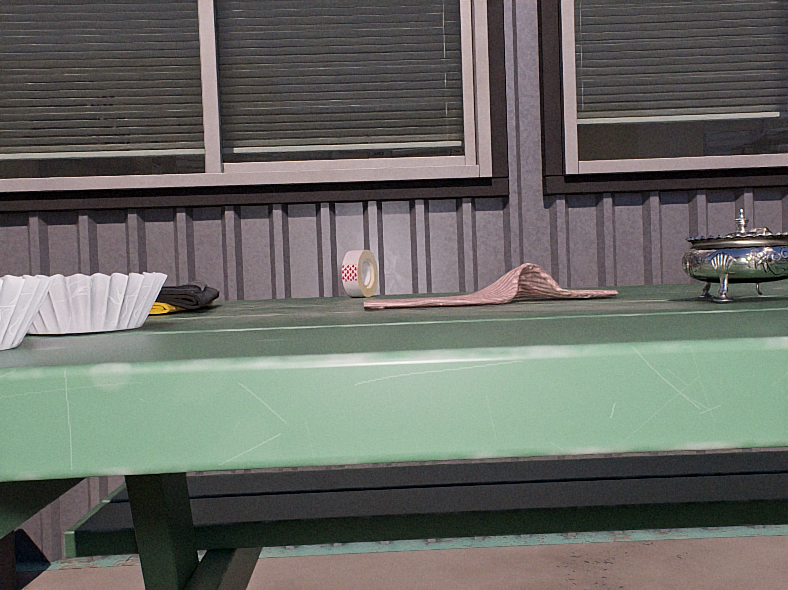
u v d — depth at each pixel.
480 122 2.092
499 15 2.112
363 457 0.238
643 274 2.180
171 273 2.138
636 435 0.240
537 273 0.569
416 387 0.238
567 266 2.154
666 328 0.289
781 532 2.144
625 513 1.025
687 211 2.180
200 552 2.138
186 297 0.591
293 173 2.079
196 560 0.958
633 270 2.179
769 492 1.061
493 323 0.351
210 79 2.072
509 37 2.133
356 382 0.237
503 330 0.308
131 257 2.111
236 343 0.292
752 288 0.695
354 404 0.237
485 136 2.093
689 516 1.027
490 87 2.115
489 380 0.238
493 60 2.114
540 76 2.143
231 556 0.985
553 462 1.260
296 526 1.011
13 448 0.234
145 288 0.396
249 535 1.009
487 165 2.095
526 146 2.162
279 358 0.238
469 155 2.136
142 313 0.404
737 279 0.453
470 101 2.133
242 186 2.102
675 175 2.135
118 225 2.131
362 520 1.014
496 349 0.240
